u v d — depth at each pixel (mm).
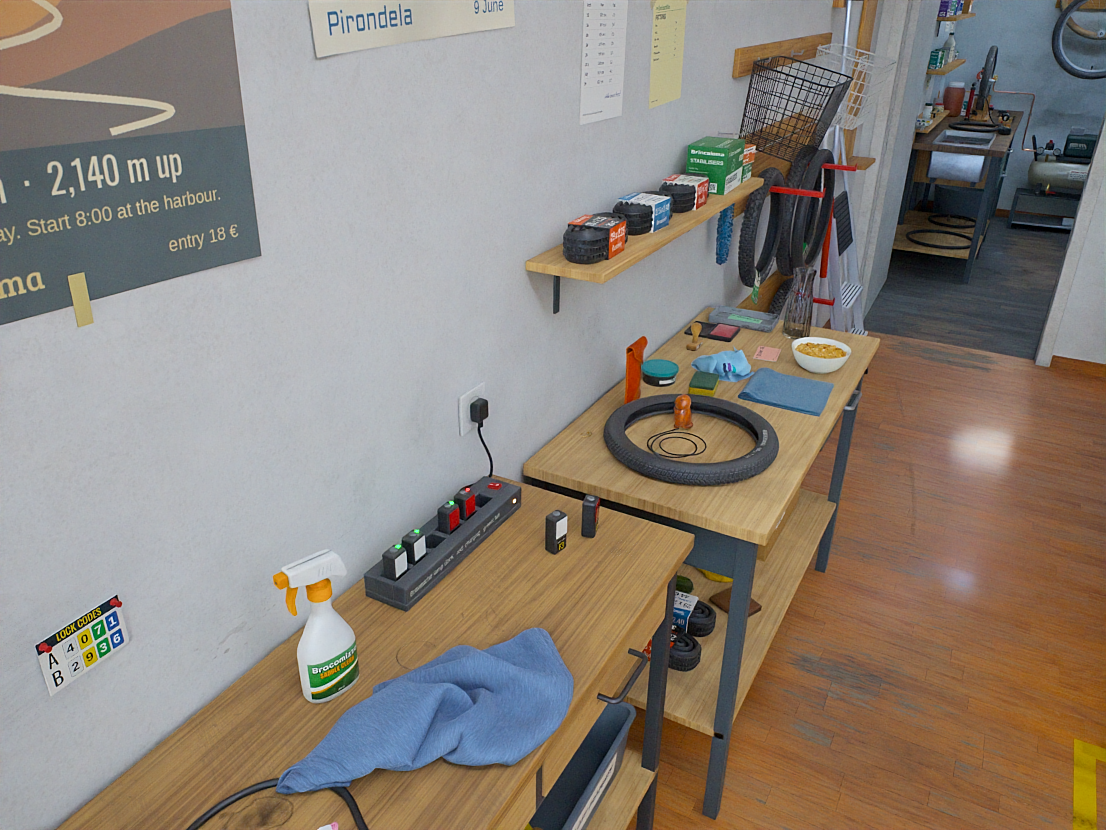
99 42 880
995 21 7123
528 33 1573
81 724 1053
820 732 2359
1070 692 2509
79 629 1013
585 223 1766
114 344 974
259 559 1263
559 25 1662
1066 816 2134
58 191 877
